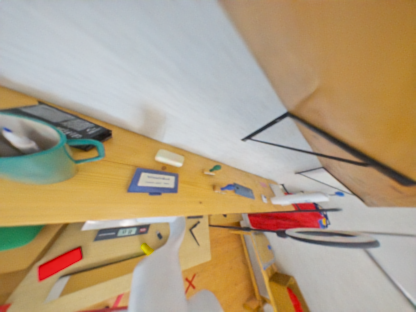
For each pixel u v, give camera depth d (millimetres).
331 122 140
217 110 249
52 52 152
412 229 840
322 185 1112
